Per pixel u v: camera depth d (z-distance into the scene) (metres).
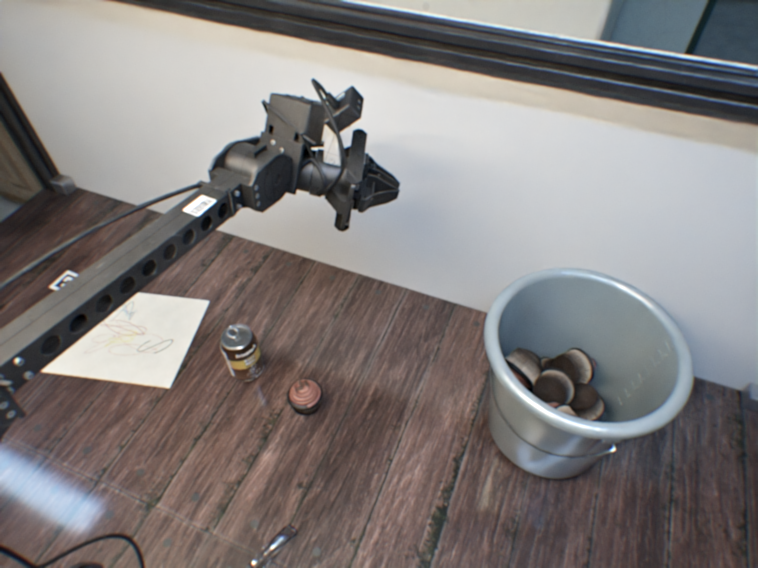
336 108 0.621
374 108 0.874
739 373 0.984
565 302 0.889
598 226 0.871
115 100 1.106
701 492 0.890
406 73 0.807
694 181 0.756
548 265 0.973
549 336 0.952
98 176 1.336
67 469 0.918
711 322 0.924
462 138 0.850
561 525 0.856
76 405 0.997
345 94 0.629
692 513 0.869
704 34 3.753
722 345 0.951
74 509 0.875
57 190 1.387
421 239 1.052
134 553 0.832
